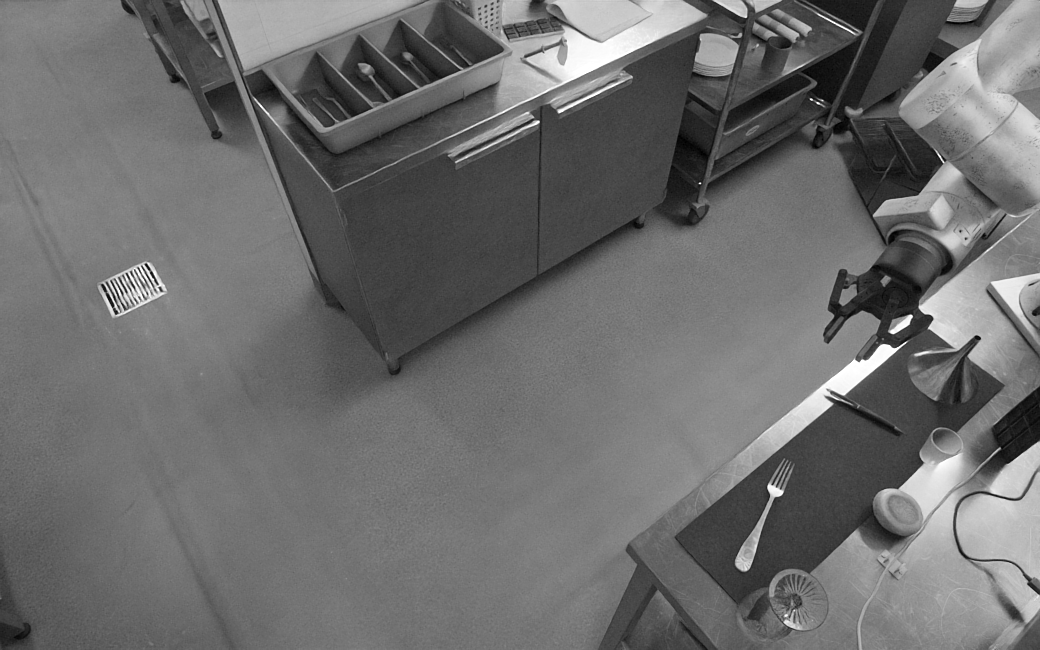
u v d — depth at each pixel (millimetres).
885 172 2586
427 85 1600
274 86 1755
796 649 971
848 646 973
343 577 1905
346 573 1912
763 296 2478
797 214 2720
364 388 2263
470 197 1847
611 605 1857
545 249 2261
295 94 1730
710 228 2677
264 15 1642
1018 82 834
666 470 2086
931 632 982
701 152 2642
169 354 2347
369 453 2126
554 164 1980
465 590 1883
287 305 2468
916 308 905
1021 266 1387
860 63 2734
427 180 1702
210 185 2840
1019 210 864
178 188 2832
